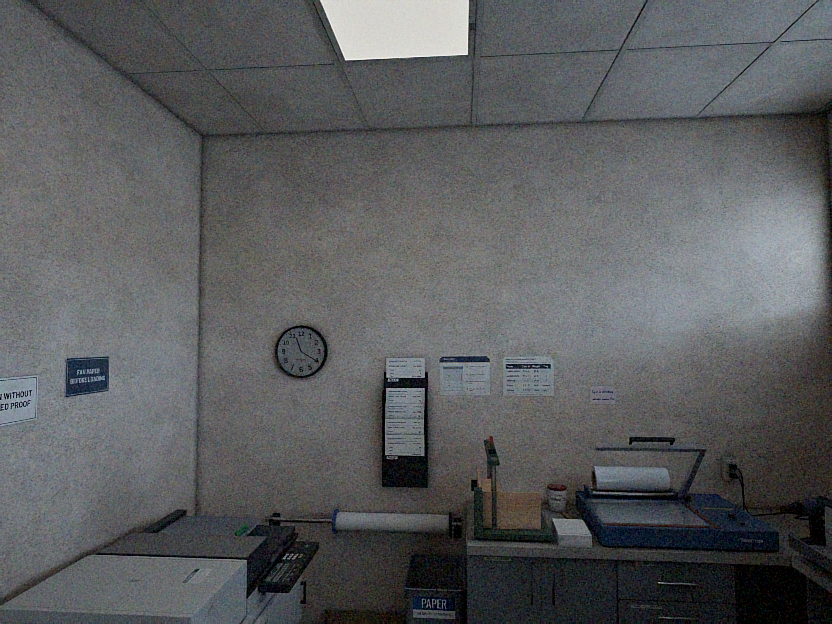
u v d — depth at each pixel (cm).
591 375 300.0
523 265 306.2
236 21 209.3
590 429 298.7
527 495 248.5
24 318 193.6
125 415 251.0
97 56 233.6
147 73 249.4
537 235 306.3
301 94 271.7
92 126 230.0
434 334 308.9
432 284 310.4
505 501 249.3
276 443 314.1
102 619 162.2
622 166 304.0
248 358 318.0
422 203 313.1
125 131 252.6
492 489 245.9
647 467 281.4
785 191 295.5
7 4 187.5
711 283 296.6
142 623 161.1
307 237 318.3
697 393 294.5
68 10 202.3
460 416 305.4
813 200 294.0
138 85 261.8
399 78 255.3
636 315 299.4
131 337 255.9
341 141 319.2
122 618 161.7
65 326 213.5
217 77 253.9
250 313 319.2
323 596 307.4
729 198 297.9
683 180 300.6
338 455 310.5
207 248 323.5
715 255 297.2
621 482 276.7
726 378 293.6
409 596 261.2
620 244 302.0
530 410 302.1
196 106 285.4
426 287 310.6
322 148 320.1
